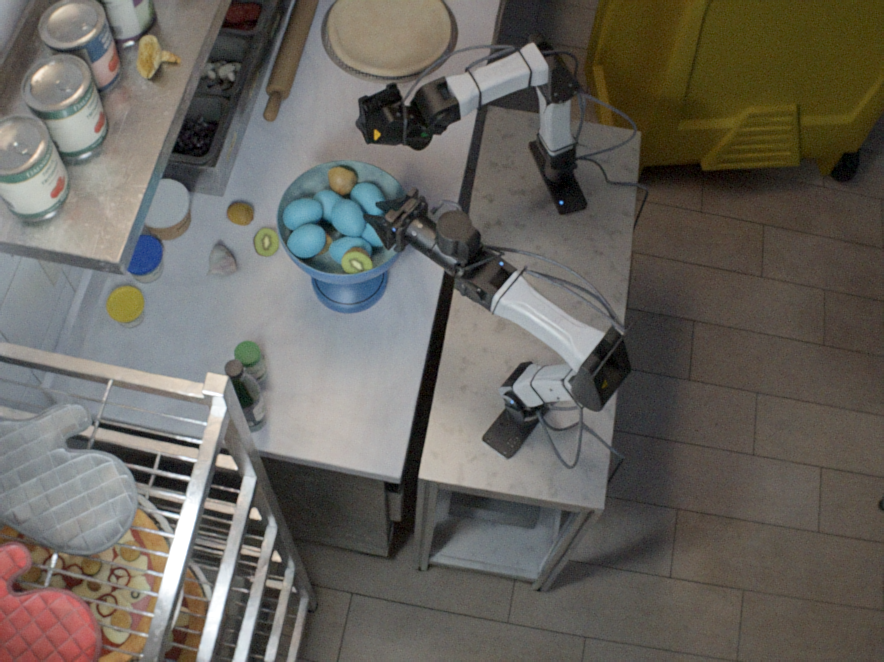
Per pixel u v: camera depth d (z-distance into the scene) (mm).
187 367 1966
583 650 2595
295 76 2291
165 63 1516
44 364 1292
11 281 1667
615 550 2715
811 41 2588
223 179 2116
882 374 2968
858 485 2809
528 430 1968
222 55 2243
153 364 1967
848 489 2804
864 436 2877
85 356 1970
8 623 1115
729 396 2925
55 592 1141
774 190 3253
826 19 2506
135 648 1405
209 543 2145
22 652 1101
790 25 2521
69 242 1373
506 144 2278
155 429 1917
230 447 1420
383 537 2363
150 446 1560
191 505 1215
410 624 2614
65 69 1365
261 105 2252
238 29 2269
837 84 2775
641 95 2905
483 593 2656
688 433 2871
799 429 2883
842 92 2813
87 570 1454
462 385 2017
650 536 2734
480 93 1797
